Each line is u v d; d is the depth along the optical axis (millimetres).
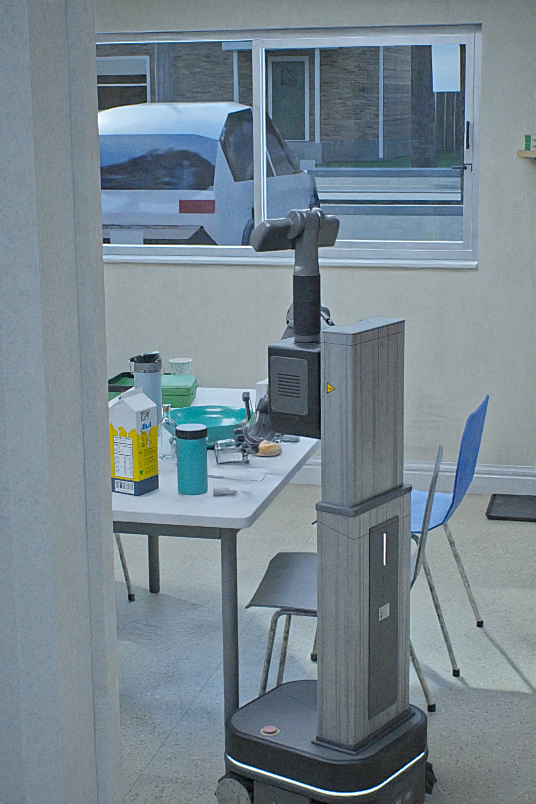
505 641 4625
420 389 6324
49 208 1138
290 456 4032
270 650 3727
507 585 5150
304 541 5688
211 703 4181
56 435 1171
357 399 3168
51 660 1192
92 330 1207
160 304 6536
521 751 3852
